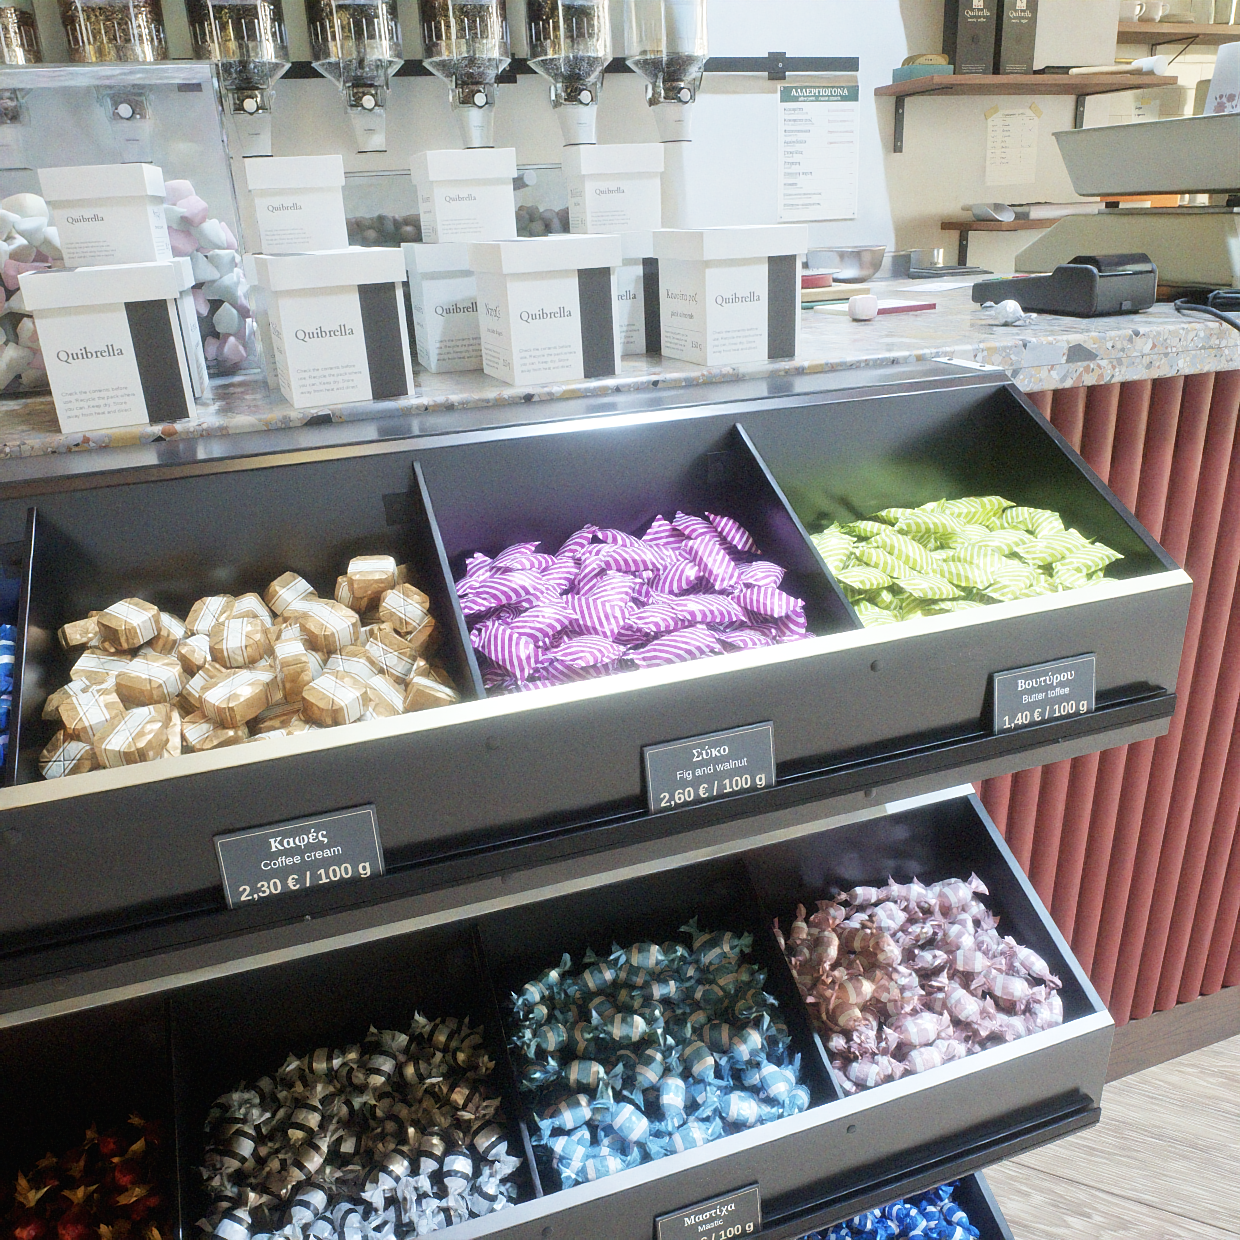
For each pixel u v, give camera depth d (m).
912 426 0.720
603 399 0.702
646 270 0.831
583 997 0.771
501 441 0.629
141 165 0.692
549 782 0.514
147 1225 0.650
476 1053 0.724
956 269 2.282
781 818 0.570
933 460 0.735
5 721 0.500
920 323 0.963
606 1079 0.711
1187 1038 1.312
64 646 0.549
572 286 0.716
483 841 0.512
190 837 0.463
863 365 0.788
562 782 0.516
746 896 0.794
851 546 0.652
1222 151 0.968
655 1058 0.698
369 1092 0.690
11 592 0.569
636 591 0.613
